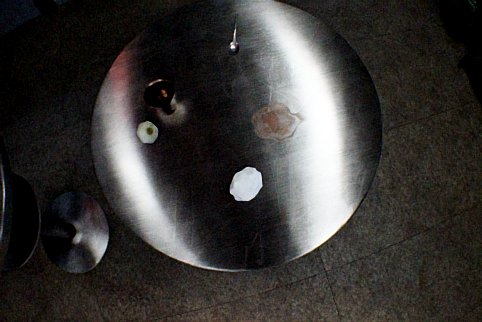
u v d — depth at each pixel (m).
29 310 1.575
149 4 2.084
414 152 1.729
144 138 0.717
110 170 0.737
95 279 1.624
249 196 0.682
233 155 0.732
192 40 0.818
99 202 1.737
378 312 1.513
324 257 1.610
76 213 1.689
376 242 1.614
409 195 1.667
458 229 1.596
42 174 1.797
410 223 1.627
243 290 1.586
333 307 1.538
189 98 0.774
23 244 1.067
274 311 1.550
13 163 1.827
